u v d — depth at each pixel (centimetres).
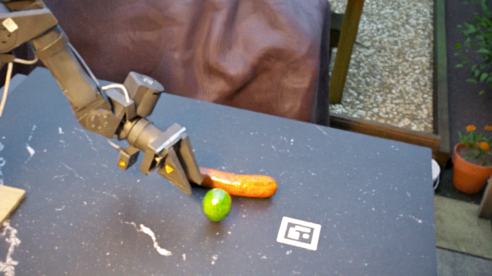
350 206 148.2
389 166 163.0
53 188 141.3
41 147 152.7
